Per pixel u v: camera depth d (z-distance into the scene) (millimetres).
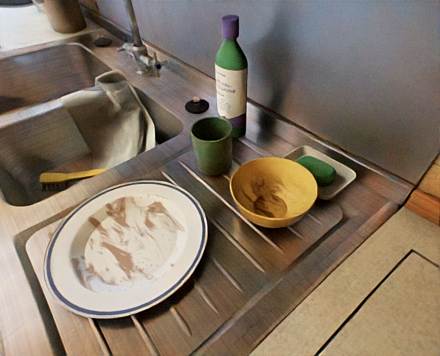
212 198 548
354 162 532
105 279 441
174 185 547
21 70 1045
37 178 840
